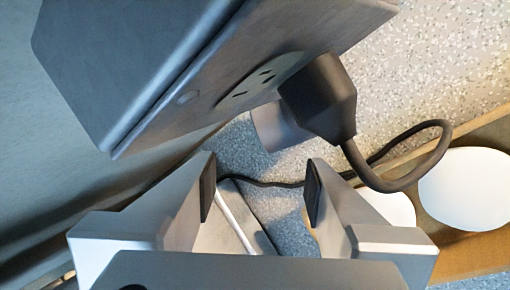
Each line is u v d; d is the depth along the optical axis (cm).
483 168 26.4
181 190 10.6
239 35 6.1
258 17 5.8
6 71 10.0
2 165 16.2
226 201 41.8
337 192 11.5
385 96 30.1
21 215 27.9
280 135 30.2
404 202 31.5
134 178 44.9
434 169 28.7
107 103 8.3
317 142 35.9
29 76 10.8
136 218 8.0
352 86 12.8
